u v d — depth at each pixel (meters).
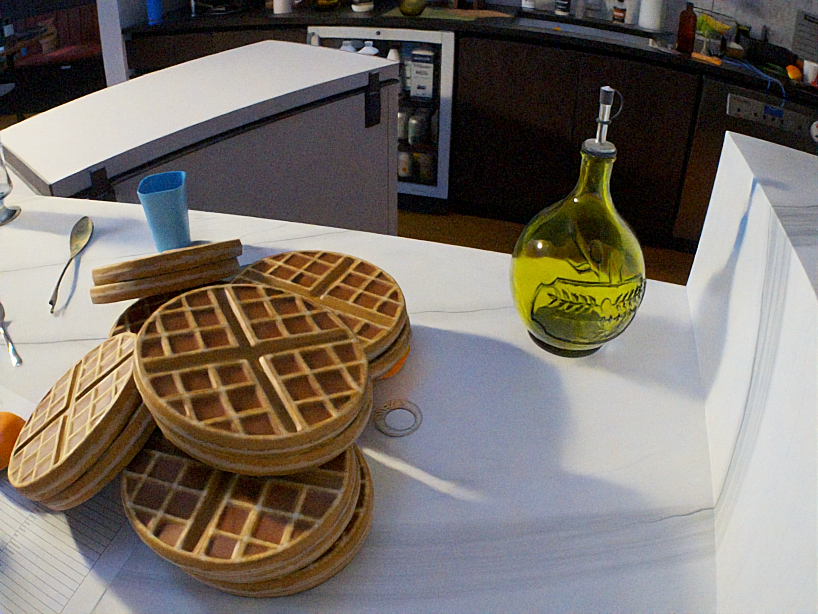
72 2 4.267
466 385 0.591
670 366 0.611
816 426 0.306
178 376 0.395
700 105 2.009
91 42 4.282
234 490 0.398
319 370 0.436
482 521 0.466
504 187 2.468
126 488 0.391
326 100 1.478
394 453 0.523
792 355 0.365
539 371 0.607
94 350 0.517
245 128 1.324
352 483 0.413
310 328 0.475
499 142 2.356
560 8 2.403
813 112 1.845
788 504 0.319
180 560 0.353
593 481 0.495
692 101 2.010
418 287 0.721
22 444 0.450
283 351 0.444
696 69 1.950
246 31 2.333
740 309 0.501
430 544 0.449
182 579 0.413
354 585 0.419
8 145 1.213
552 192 2.419
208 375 0.406
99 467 0.390
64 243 0.813
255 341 0.445
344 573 0.427
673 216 2.386
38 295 0.706
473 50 2.154
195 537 0.368
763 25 2.165
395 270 0.749
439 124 2.362
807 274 0.360
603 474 0.501
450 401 0.574
